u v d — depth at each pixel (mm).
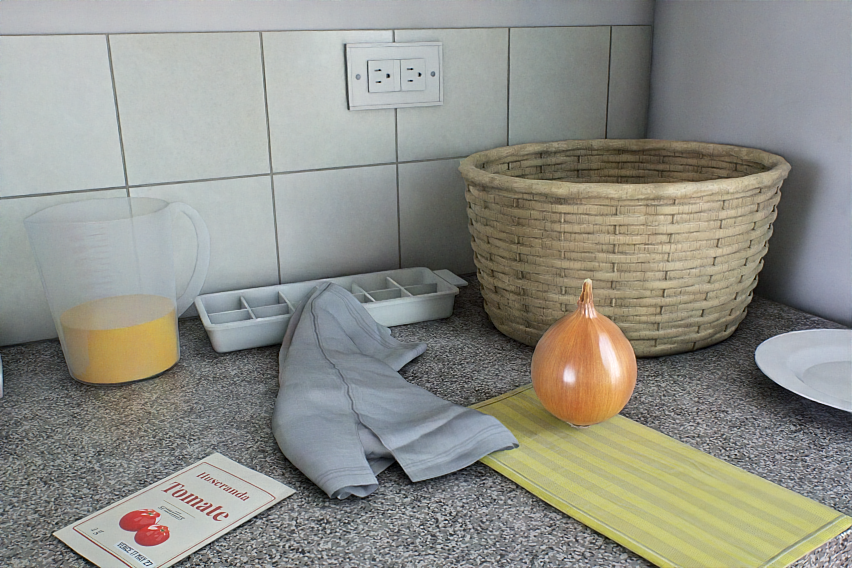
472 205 788
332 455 549
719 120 963
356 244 941
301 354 702
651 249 692
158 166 822
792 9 849
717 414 637
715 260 715
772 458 570
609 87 1035
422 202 963
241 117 845
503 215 738
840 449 580
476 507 518
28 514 520
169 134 818
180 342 810
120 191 813
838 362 719
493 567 459
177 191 837
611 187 673
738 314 777
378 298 875
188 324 861
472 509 516
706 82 973
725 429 613
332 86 878
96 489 547
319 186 902
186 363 757
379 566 462
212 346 798
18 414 660
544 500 523
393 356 739
